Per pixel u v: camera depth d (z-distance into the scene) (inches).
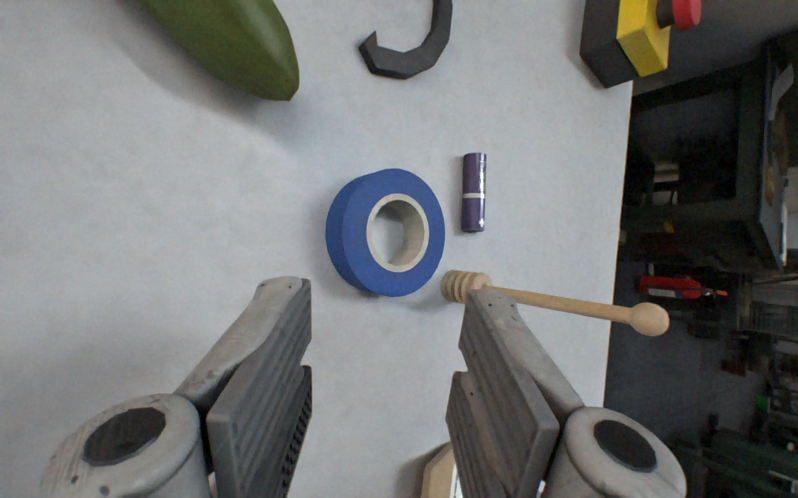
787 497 101.89
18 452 3.66
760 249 49.76
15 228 3.63
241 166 5.06
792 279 114.76
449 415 4.08
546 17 10.72
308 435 5.78
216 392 2.15
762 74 38.47
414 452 7.33
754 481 107.66
